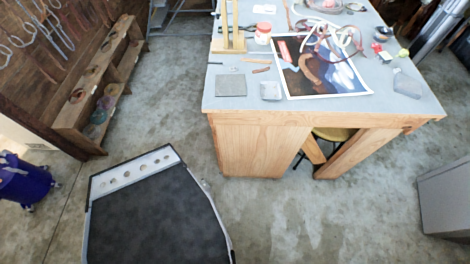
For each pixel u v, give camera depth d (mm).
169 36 2637
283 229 1380
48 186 1483
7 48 931
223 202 1489
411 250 1274
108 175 861
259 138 1016
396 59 897
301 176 1579
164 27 2760
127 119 1918
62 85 1407
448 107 1914
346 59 887
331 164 1279
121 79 1899
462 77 2146
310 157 1248
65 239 1363
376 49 911
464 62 2238
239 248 1325
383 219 1389
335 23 1060
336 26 1032
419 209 1412
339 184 1536
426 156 1637
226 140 1049
